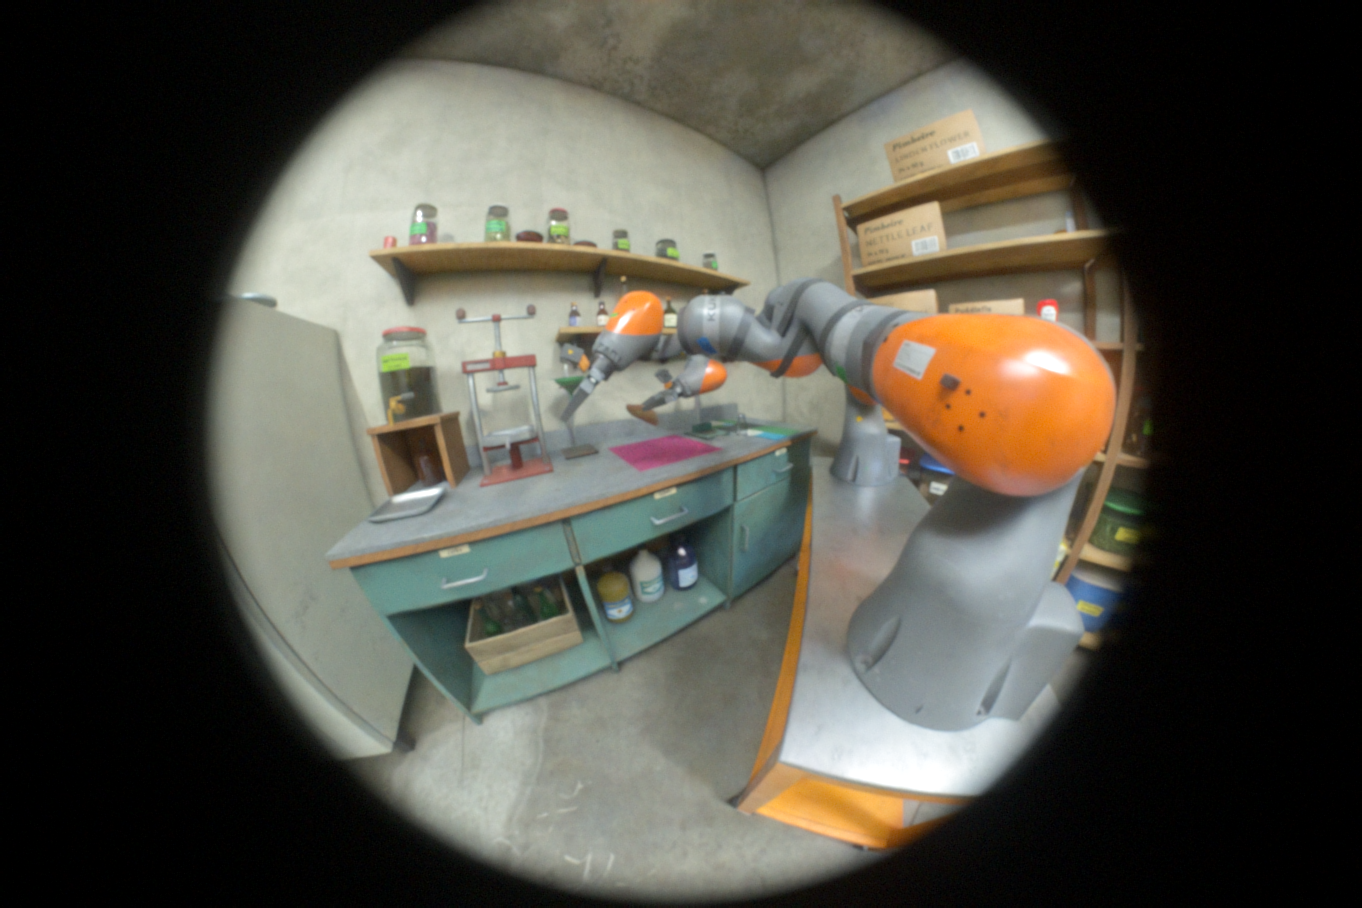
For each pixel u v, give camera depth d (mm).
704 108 957
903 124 646
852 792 217
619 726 558
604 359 532
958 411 126
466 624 736
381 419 651
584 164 878
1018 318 99
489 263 741
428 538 390
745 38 494
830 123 943
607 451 997
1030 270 474
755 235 1555
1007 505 143
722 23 428
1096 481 283
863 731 146
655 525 739
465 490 630
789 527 1204
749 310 483
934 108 480
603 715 593
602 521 642
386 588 343
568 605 816
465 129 545
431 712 448
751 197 1488
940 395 141
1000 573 121
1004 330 100
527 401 981
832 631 289
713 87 802
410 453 682
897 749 114
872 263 914
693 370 906
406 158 460
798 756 142
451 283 723
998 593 115
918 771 86
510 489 641
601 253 861
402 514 438
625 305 530
